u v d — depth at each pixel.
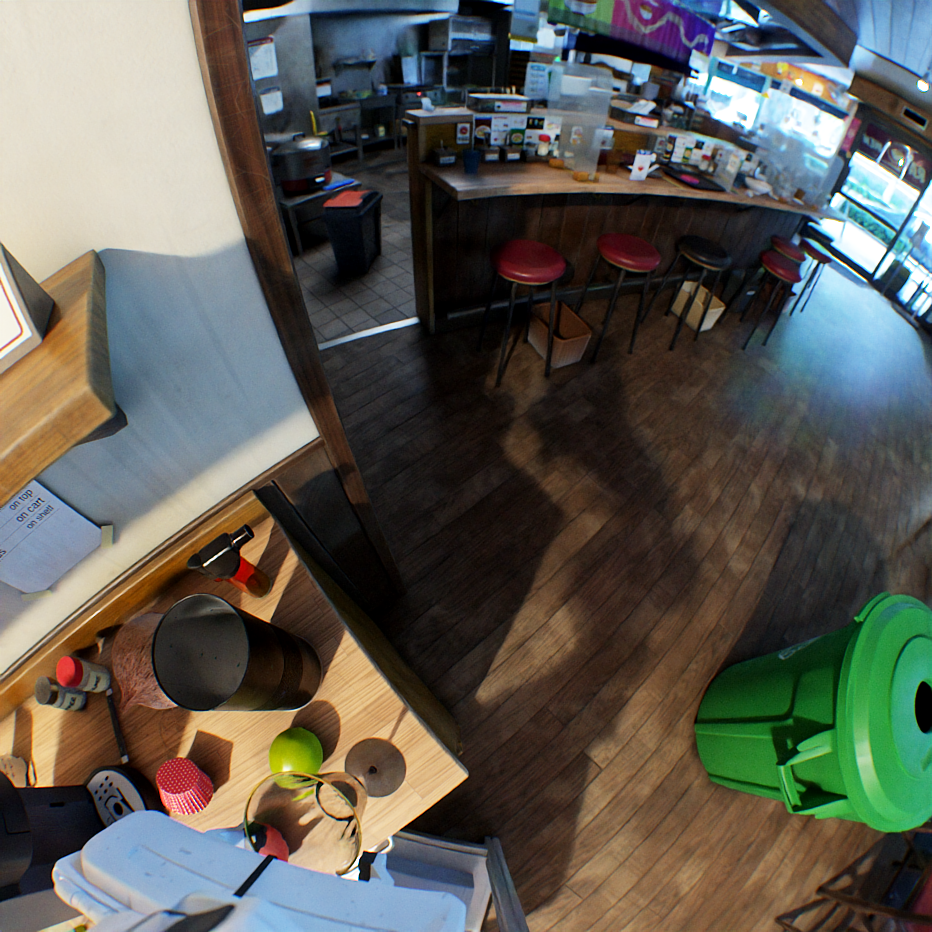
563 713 1.112
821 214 1.894
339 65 3.252
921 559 1.400
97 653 0.389
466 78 4.462
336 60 3.254
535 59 3.725
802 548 1.458
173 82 0.152
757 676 0.899
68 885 0.053
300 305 0.370
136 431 0.320
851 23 0.953
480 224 1.625
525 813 0.928
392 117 3.938
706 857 0.794
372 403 1.774
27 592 0.279
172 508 0.414
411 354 1.964
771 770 0.666
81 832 0.201
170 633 0.276
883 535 1.489
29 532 0.258
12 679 0.285
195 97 0.171
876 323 2.900
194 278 0.276
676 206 1.914
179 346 0.307
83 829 0.207
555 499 1.547
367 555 0.913
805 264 3.393
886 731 0.428
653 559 1.419
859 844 0.678
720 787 0.937
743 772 0.776
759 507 1.572
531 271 1.380
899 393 2.231
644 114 1.412
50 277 0.170
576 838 0.877
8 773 0.216
